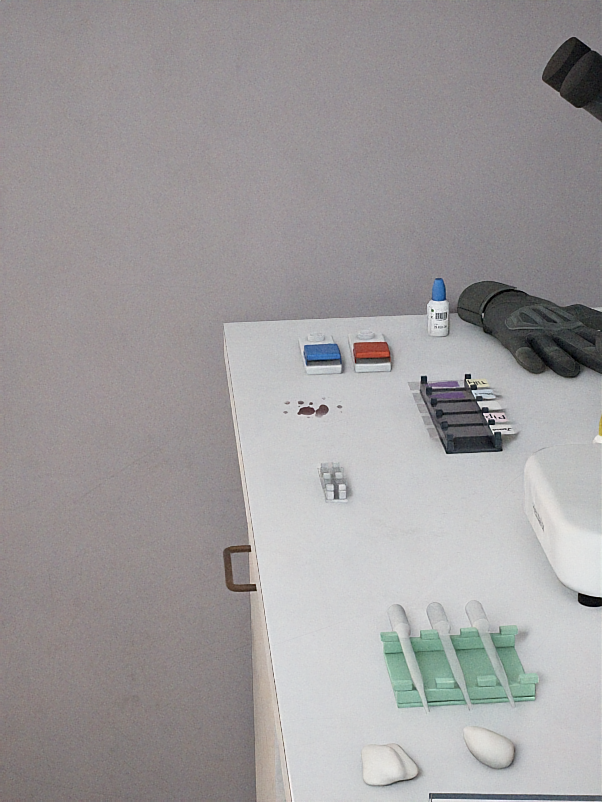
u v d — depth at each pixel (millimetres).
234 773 2301
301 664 1316
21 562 2193
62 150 2046
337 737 1220
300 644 1345
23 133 2037
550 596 1410
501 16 2037
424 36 2037
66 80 2023
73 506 2176
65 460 2158
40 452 2152
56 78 2021
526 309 1972
